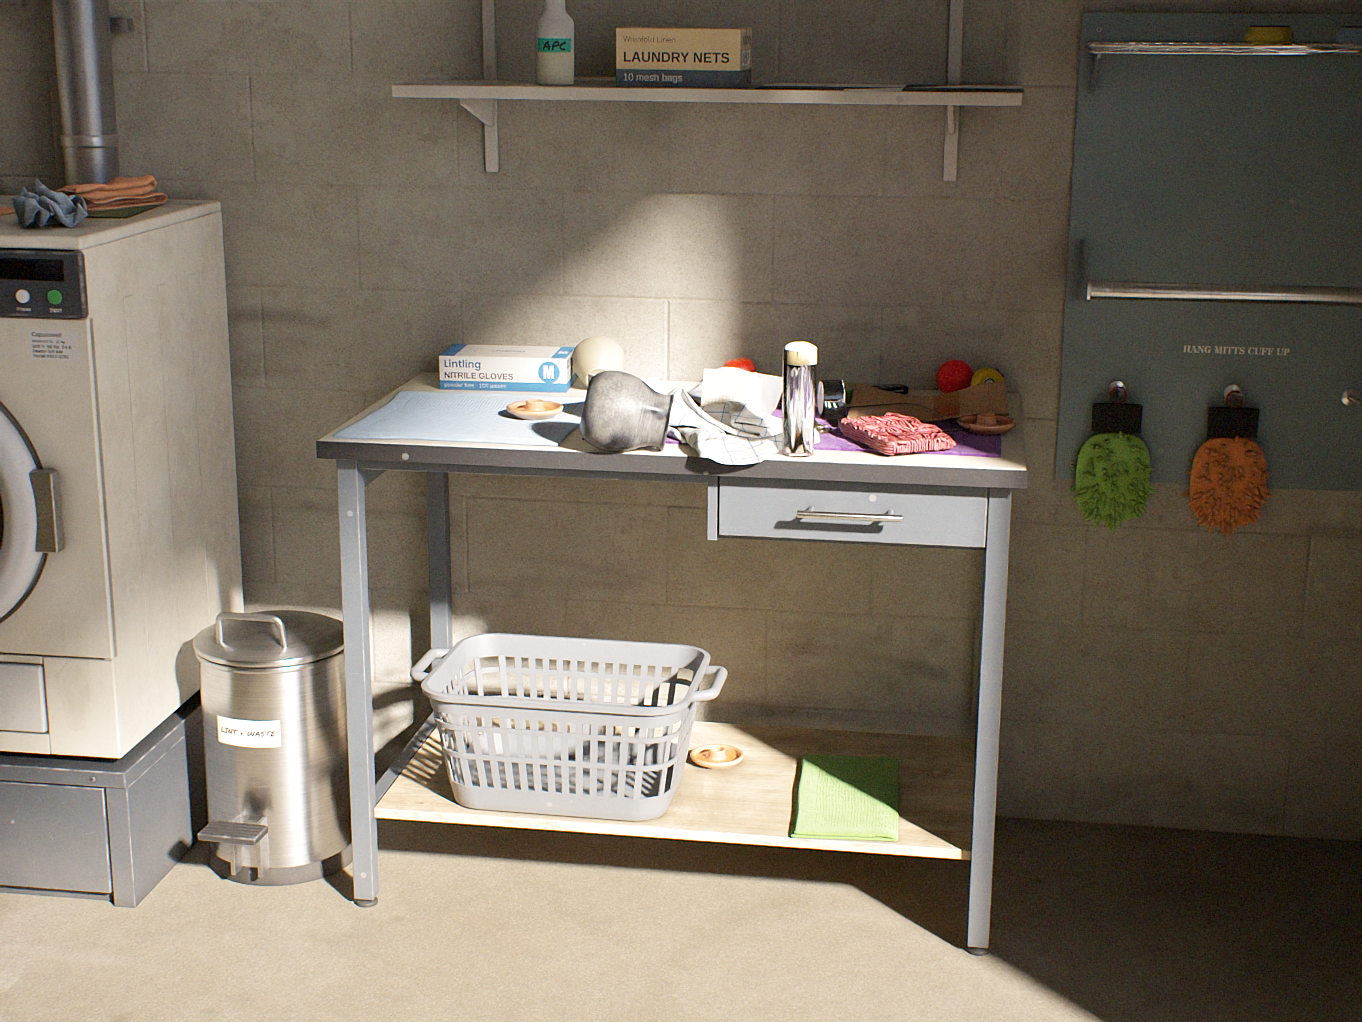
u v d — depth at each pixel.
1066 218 3.558
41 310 3.203
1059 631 3.759
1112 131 3.488
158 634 3.539
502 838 3.762
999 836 3.784
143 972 3.243
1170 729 3.775
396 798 3.488
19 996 3.165
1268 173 3.465
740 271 3.676
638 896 3.524
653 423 3.114
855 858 3.684
